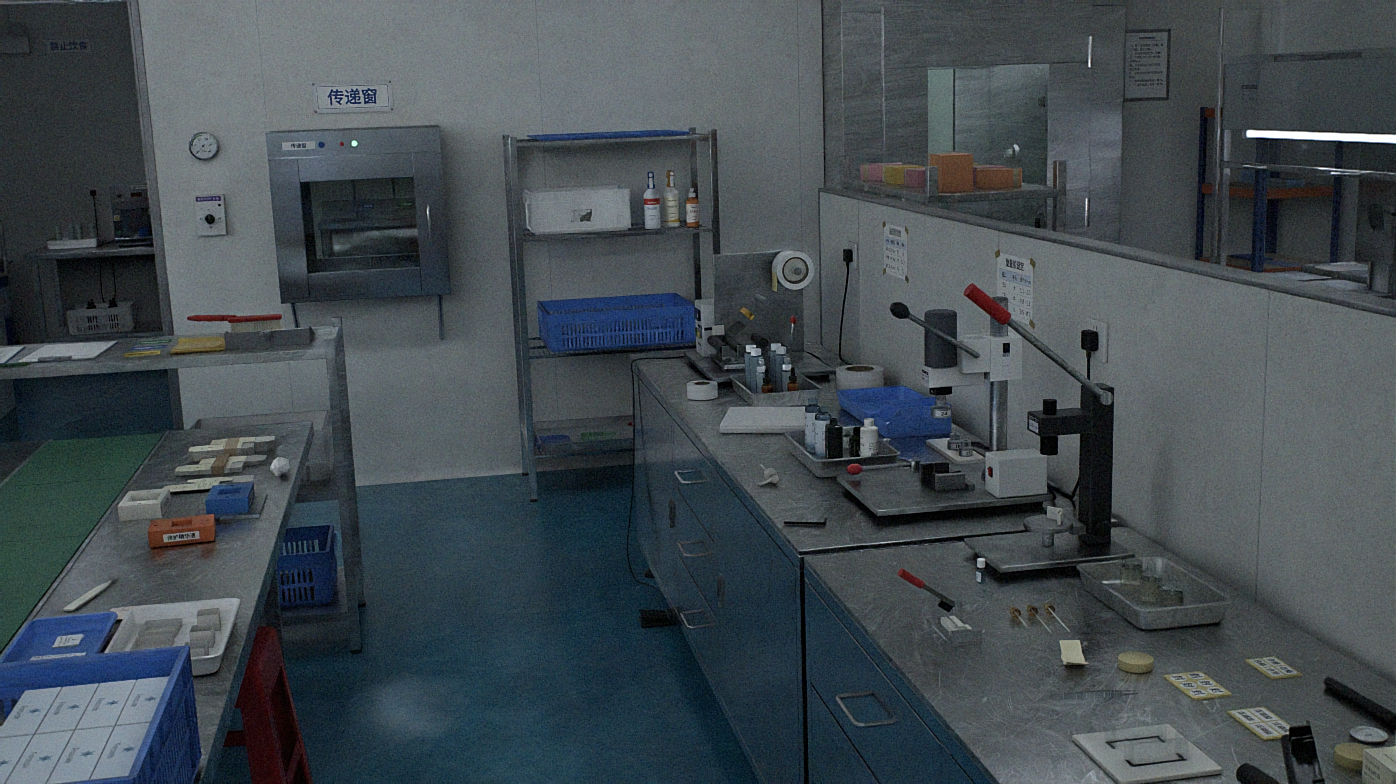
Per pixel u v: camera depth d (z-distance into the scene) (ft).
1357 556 7.304
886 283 14.436
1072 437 10.473
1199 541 8.819
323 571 14.790
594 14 20.710
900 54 20.520
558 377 21.605
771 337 15.652
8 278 32.830
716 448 11.974
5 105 33.195
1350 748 6.194
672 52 21.017
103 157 33.795
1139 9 22.213
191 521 10.141
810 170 21.727
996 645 7.583
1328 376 7.434
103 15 33.223
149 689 6.207
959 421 12.703
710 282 21.765
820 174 21.767
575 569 17.141
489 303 21.207
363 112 20.373
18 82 33.155
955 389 12.744
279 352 14.040
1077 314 10.250
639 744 12.470
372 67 20.282
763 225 21.752
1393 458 6.975
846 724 8.421
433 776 12.012
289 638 15.240
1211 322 8.506
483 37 20.485
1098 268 9.881
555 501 20.052
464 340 21.241
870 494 10.155
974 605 8.174
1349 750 6.176
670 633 15.006
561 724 12.922
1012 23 20.739
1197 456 8.771
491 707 13.335
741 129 21.416
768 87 21.374
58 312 33.872
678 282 21.673
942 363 10.071
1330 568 7.534
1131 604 7.732
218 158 20.129
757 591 10.571
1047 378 10.826
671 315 20.034
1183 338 8.835
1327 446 7.485
